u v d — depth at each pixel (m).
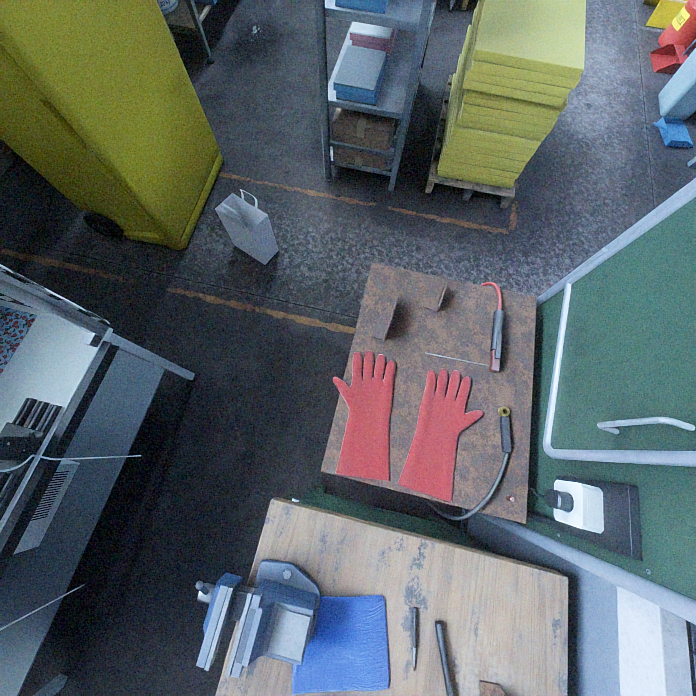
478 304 0.955
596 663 0.664
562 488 0.658
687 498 0.476
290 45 2.631
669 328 0.514
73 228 2.015
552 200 2.152
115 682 1.305
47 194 2.098
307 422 1.653
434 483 0.788
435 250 2.007
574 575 0.771
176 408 1.665
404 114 1.653
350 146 1.911
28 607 1.192
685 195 0.561
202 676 1.316
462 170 1.981
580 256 2.011
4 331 1.046
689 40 2.585
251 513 1.512
